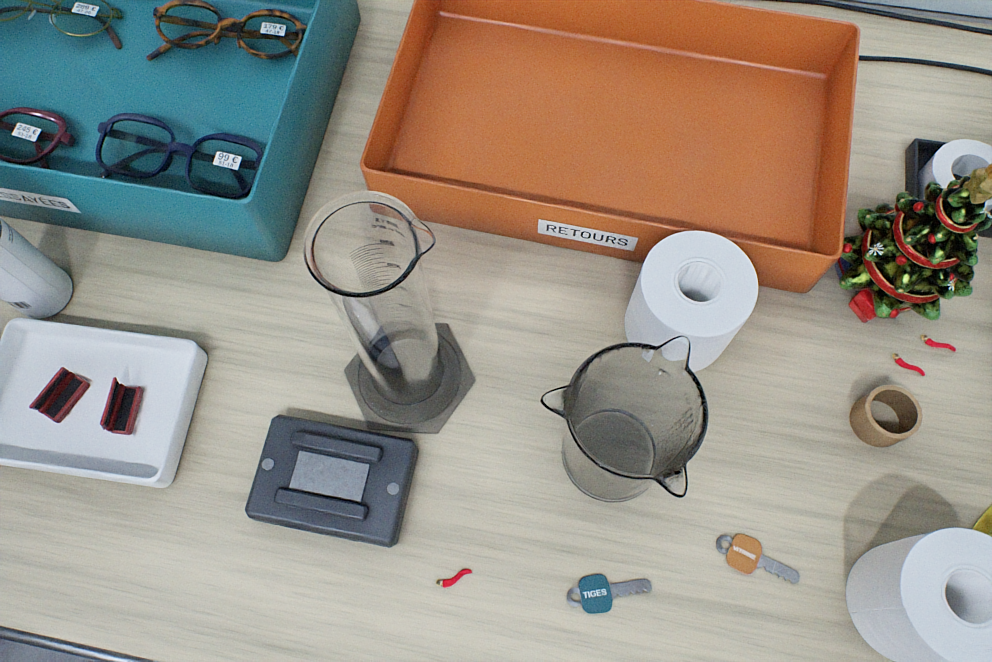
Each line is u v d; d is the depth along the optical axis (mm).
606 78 650
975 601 451
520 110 641
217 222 552
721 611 503
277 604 513
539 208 550
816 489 529
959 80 642
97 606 516
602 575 511
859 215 552
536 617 505
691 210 604
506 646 500
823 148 613
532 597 510
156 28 648
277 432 532
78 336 578
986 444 536
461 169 623
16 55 678
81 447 552
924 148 611
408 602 511
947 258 498
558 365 566
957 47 654
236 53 671
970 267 511
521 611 507
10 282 536
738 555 513
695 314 496
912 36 659
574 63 656
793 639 496
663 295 501
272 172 545
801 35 612
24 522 537
